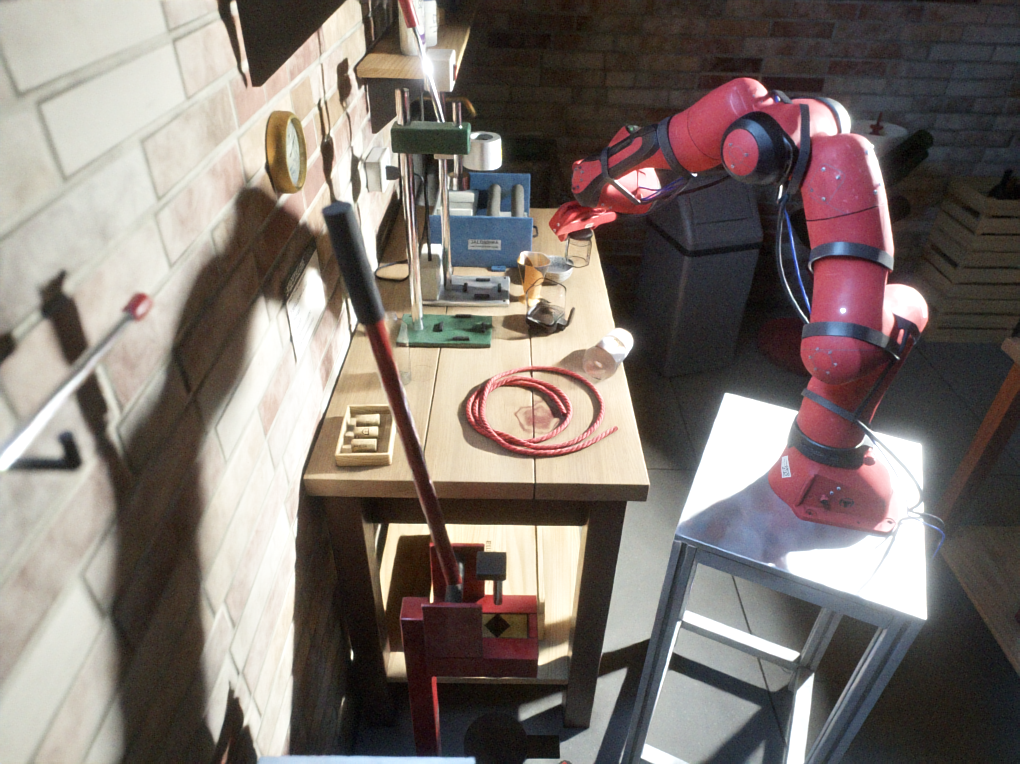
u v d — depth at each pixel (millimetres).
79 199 588
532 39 2865
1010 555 2041
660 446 2691
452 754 1722
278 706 1137
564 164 3171
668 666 1930
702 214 2699
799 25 2838
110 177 632
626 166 1262
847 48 2888
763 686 1888
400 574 1887
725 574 2193
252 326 988
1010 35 2859
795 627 2042
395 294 1786
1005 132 3095
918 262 3430
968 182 3188
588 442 1315
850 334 981
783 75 2952
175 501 774
